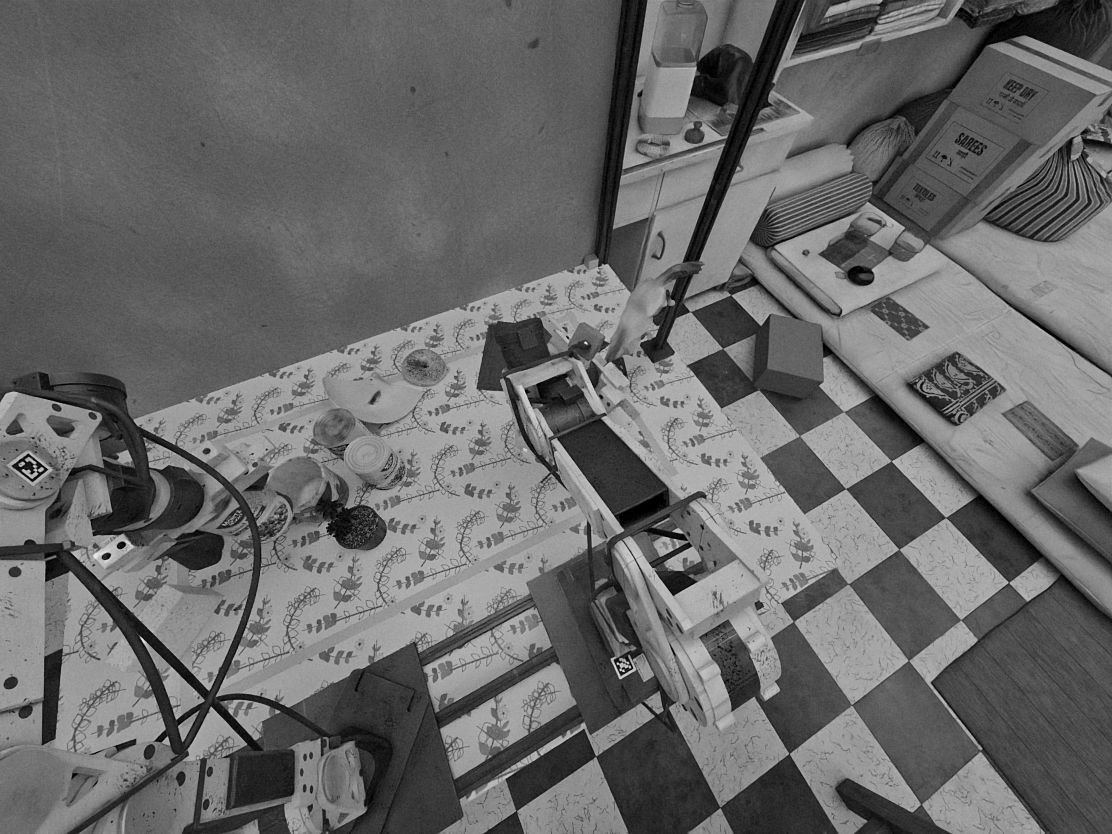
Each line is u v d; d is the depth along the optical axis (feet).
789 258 6.153
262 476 1.596
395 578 2.244
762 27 4.246
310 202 2.128
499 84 2.081
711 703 0.829
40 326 2.029
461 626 2.133
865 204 7.144
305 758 1.318
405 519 2.402
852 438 5.236
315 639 2.098
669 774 3.605
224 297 2.325
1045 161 6.030
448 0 1.736
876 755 3.684
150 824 0.815
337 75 1.770
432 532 2.367
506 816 3.462
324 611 2.161
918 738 3.747
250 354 2.707
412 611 2.165
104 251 1.901
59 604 4.214
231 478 1.435
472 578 2.248
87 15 1.362
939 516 4.754
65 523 0.930
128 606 2.163
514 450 2.624
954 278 6.266
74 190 1.689
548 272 3.358
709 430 2.708
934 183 6.462
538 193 2.706
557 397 1.587
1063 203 6.142
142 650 0.913
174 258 2.053
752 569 0.794
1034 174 6.137
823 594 4.333
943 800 3.539
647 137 3.897
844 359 5.682
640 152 3.838
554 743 1.902
